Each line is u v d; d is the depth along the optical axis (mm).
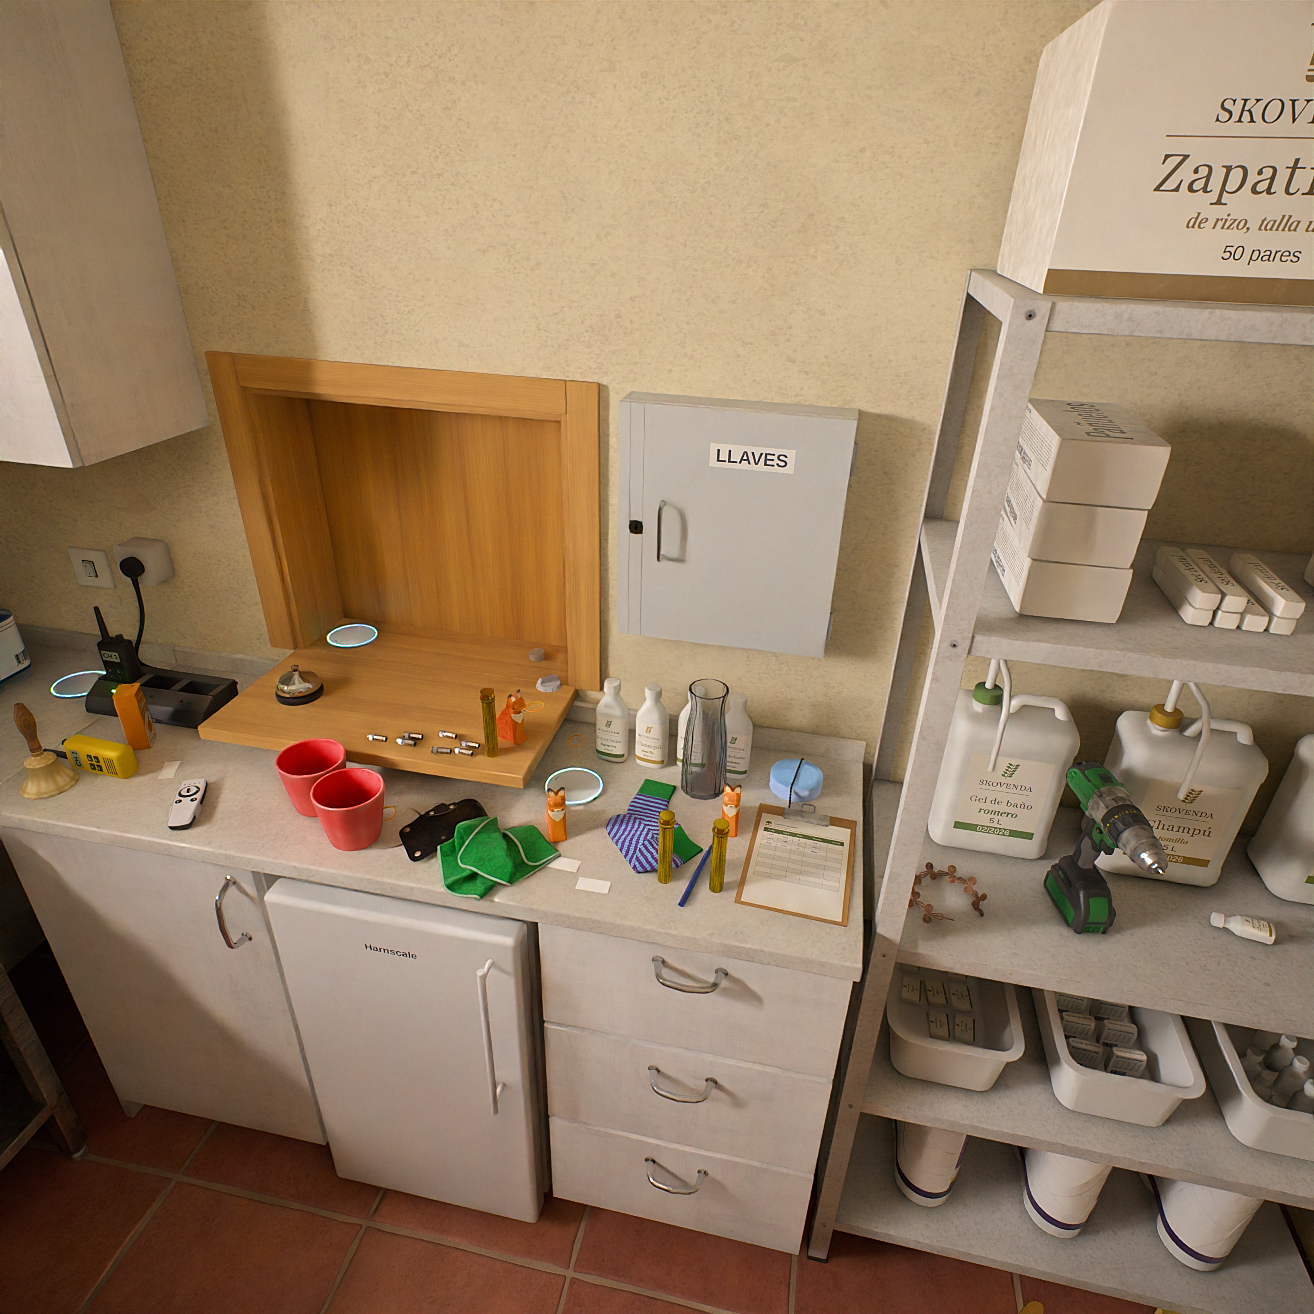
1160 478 928
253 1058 1606
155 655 1789
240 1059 1616
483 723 1388
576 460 1400
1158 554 1134
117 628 1797
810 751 1575
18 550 1749
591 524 1449
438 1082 1481
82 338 1247
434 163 1242
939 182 1129
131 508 1643
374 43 1185
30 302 1165
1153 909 1320
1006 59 1056
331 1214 1692
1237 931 1271
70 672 1747
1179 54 746
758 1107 1375
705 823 1398
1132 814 1167
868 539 1378
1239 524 1256
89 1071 1940
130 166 1293
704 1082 1373
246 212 1330
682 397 1311
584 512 1441
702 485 1312
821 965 1162
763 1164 1454
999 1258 1535
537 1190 1607
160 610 1750
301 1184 1737
